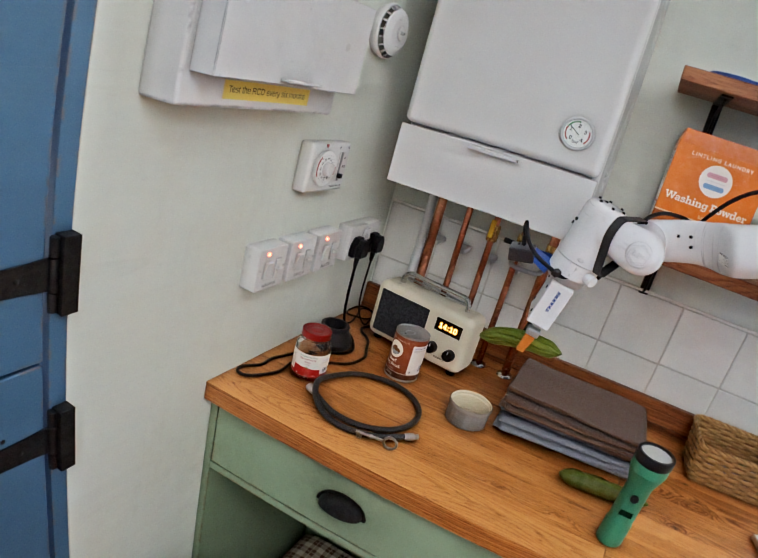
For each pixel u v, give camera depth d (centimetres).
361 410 112.1
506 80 104.7
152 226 80.4
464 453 106.7
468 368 140.5
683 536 96.5
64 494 83.4
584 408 116.6
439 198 137.6
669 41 114.7
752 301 119.5
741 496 111.2
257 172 97.4
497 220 132.9
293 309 128.4
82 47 58.8
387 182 145.8
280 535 172.1
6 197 58.1
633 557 88.7
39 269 65.2
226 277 101.5
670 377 130.7
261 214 103.4
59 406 75.7
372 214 145.5
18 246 61.8
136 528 104.6
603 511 98.9
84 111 62.7
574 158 102.8
